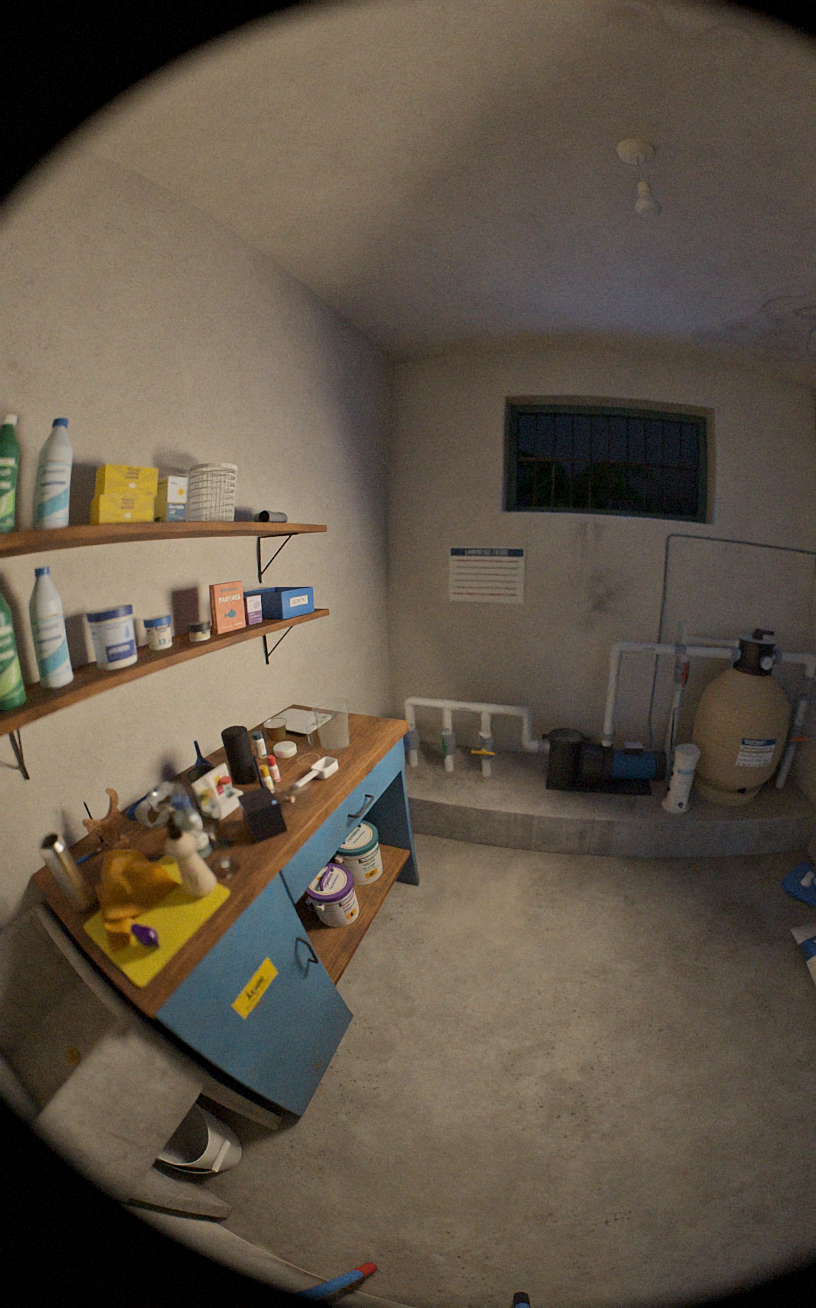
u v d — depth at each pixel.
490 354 1.920
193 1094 0.228
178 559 0.877
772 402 1.736
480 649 2.354
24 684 0.396
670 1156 0.388
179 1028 0.286
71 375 0.346
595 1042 0.866
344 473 1.720
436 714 2.498
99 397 0.459
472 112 0.316
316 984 0.732
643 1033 0.879
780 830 1.682
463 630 2.343
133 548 0.707
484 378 1.965
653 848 1.802
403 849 1.549
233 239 0.590
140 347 0.512
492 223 0.827
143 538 0.670
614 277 1.120
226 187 0.352
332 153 0.381
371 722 1.395
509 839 1.903
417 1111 0.584
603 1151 0.450
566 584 2.193
